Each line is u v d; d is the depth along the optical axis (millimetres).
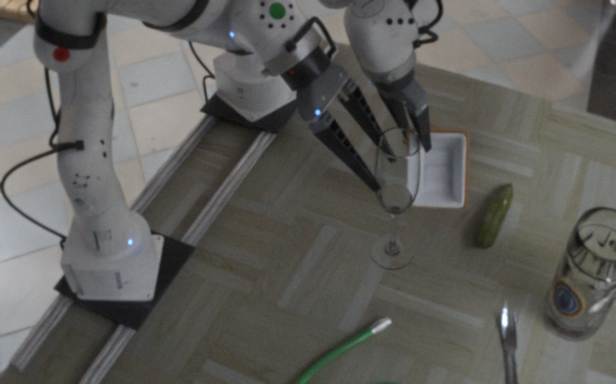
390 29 806
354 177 1227
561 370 941
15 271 2108
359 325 1016
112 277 987
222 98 1346
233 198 1202
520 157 1250
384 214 1165
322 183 1219
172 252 1089
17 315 1988
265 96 1287
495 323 1006
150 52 2918
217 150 1287
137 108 2651
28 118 2650
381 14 800
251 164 1246
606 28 2992
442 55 2827
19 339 1927
